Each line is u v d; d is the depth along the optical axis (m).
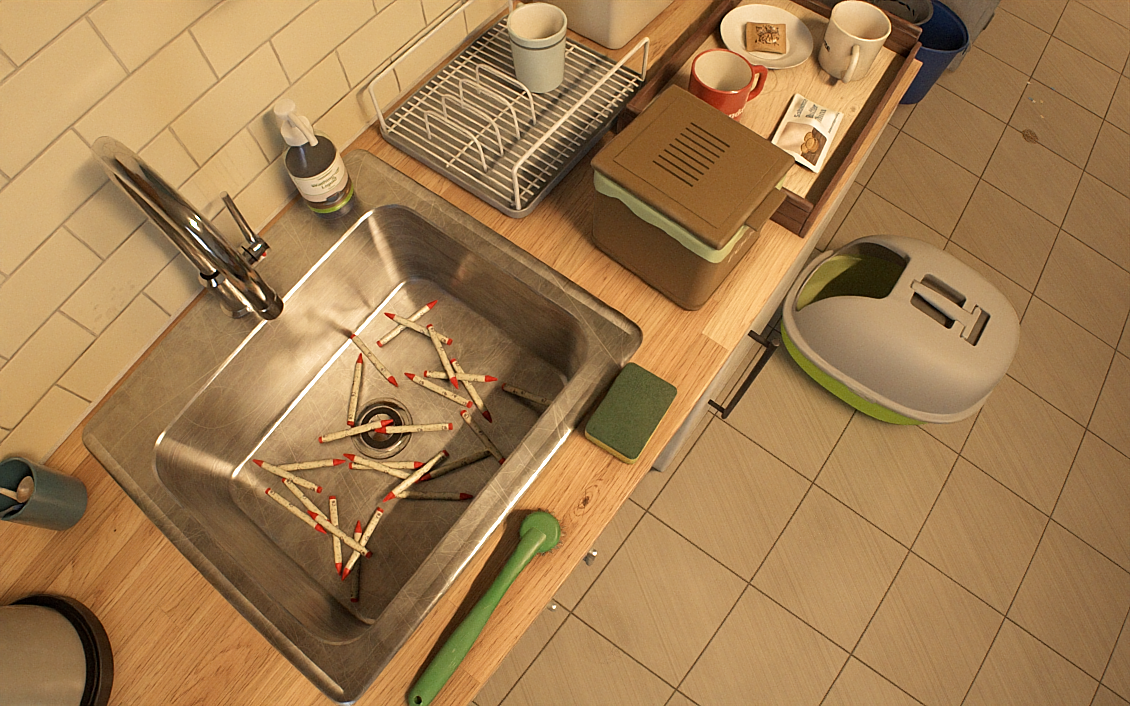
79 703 0.608
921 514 1.579
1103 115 2.065
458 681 0.649
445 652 0.642
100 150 0.468
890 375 1.394
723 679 1.455
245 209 0.815
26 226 0.570
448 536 0.703
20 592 0.683
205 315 0.809
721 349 0.778
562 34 0.815
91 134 0.576
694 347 0.780
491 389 0.947
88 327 0.701
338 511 0.886
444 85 0.937
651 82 0.883
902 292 1.375
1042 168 1.975
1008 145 2.011
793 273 1.153
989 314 1.347
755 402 1.702
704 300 0.773
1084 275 1.824
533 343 0.940
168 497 0.722
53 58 0.504
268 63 0.706
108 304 0.709
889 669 1.445
